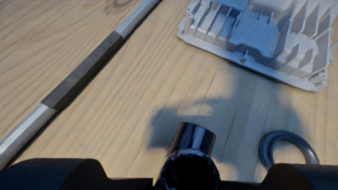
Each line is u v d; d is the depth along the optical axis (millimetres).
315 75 165
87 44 185
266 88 173
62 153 132
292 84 169
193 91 166
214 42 182
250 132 150
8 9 201
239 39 175
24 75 162
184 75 174
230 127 151
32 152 131
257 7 213
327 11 187
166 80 170
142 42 192
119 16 210
